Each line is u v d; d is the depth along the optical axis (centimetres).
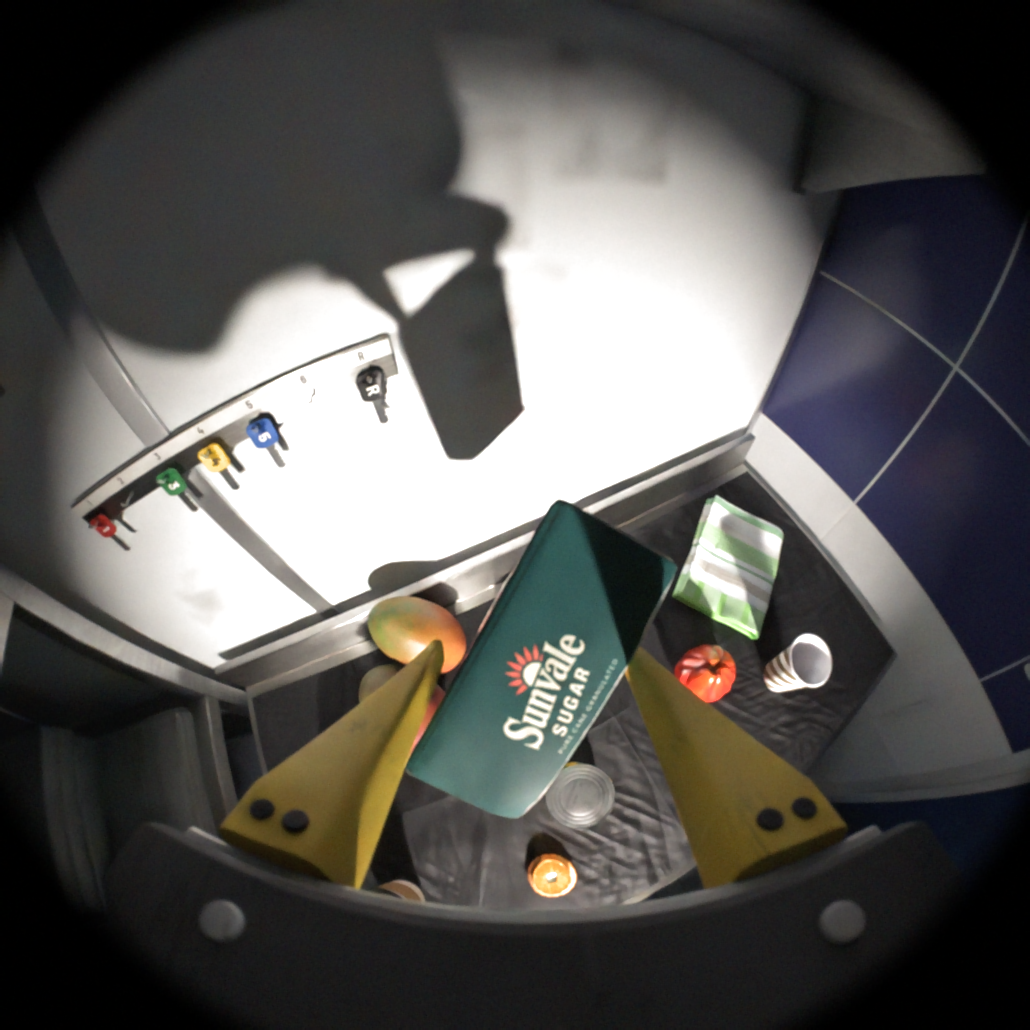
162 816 27.9
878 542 50.7
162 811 28.4
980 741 27.7
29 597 17.0
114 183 8.0
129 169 8.1
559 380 39.9
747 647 51.3
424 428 36.7
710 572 57.8
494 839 38.3
